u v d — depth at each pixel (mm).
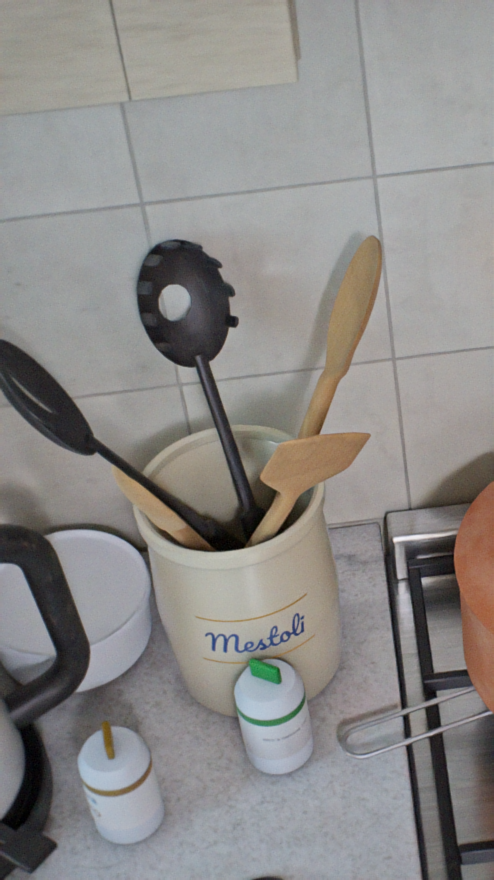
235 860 1190
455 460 1376
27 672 1280
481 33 1144
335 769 1237
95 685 1290
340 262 1246
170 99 1150
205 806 1222
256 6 750
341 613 1339
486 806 1247
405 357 1306
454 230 1239
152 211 1203
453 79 1163
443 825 1203
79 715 1285
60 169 1175
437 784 1227
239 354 1288
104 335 1265
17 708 1210
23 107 769
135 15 747
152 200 1197
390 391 1325
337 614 1269
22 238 1206
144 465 1346
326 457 1096
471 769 1271
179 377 1296
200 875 1183
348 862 1183
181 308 1257
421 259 1252
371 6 1123
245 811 1217
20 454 1326
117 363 1282
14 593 1306
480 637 1199
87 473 1345
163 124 1161
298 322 1276
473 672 1242
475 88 1169
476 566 1208
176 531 1146
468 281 1268
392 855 1185
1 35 746
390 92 1164
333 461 1105
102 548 1333
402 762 1238
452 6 1129
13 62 755
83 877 1187
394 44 1142
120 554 1327
